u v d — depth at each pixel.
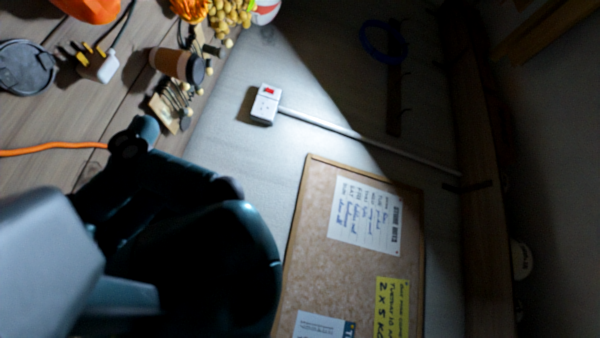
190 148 0.650
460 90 1.014
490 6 1.168
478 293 0.679
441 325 0.672
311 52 0.917
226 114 0.719
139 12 0.325
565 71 0.708
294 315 0.567
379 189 0.769
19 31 0.171
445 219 0.817
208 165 0.648
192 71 0.388
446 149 0.946
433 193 0.843
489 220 0.714
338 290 0.619
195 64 0.394
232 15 0.565
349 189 0.737
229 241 0.073
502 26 1.058
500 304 0.595
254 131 0.725
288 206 0.673
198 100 0.644
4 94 0.172
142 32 0.346
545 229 0.684
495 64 1.071
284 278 0.587
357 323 0.601
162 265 0.059
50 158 0.237
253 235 0.081
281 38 0.900
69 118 0.253
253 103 0.760
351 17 1.080
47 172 0.236
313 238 0.651
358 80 0.935
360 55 0.996
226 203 0.079
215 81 0.734
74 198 0.072
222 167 0.658
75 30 0.228
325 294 0.606
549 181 0.707
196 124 0.679
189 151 0.646
